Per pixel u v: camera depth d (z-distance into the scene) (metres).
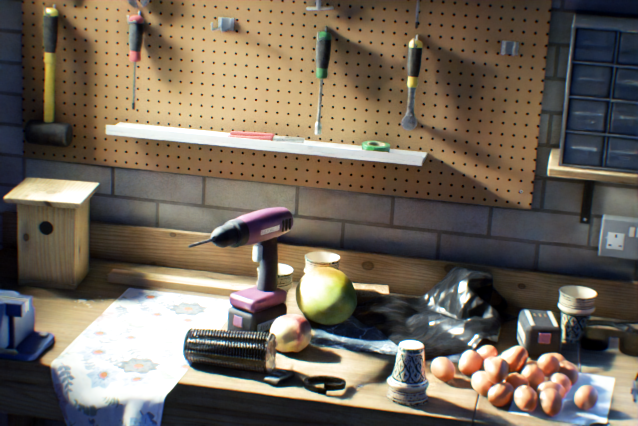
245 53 3.156
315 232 3.259
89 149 3.291
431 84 3.092
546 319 2.914
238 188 3.268
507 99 3.068
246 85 3.175
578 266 3.159
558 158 3.008
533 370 2.692
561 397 2.608
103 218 3.355
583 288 3.001
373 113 3.135
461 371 2.771
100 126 3.270
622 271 3.142
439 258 3.217
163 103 3.225
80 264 3.165
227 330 2.746
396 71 3.099
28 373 2.729
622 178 2.905
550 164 2.951
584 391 2.629
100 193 3.339
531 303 3.169
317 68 3.100
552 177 3.116
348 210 3.229
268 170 3.218
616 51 2.856
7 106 3.326
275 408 2.645
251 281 3.254
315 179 3.202
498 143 3.097
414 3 3.052
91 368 2.707
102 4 3.191
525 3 3.005
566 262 3.162
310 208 3.246
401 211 3.205
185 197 3.299
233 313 2.875
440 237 3.204
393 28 3.075
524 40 3.027
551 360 2.705
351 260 3.225
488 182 3.125
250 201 3.270
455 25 3.047
